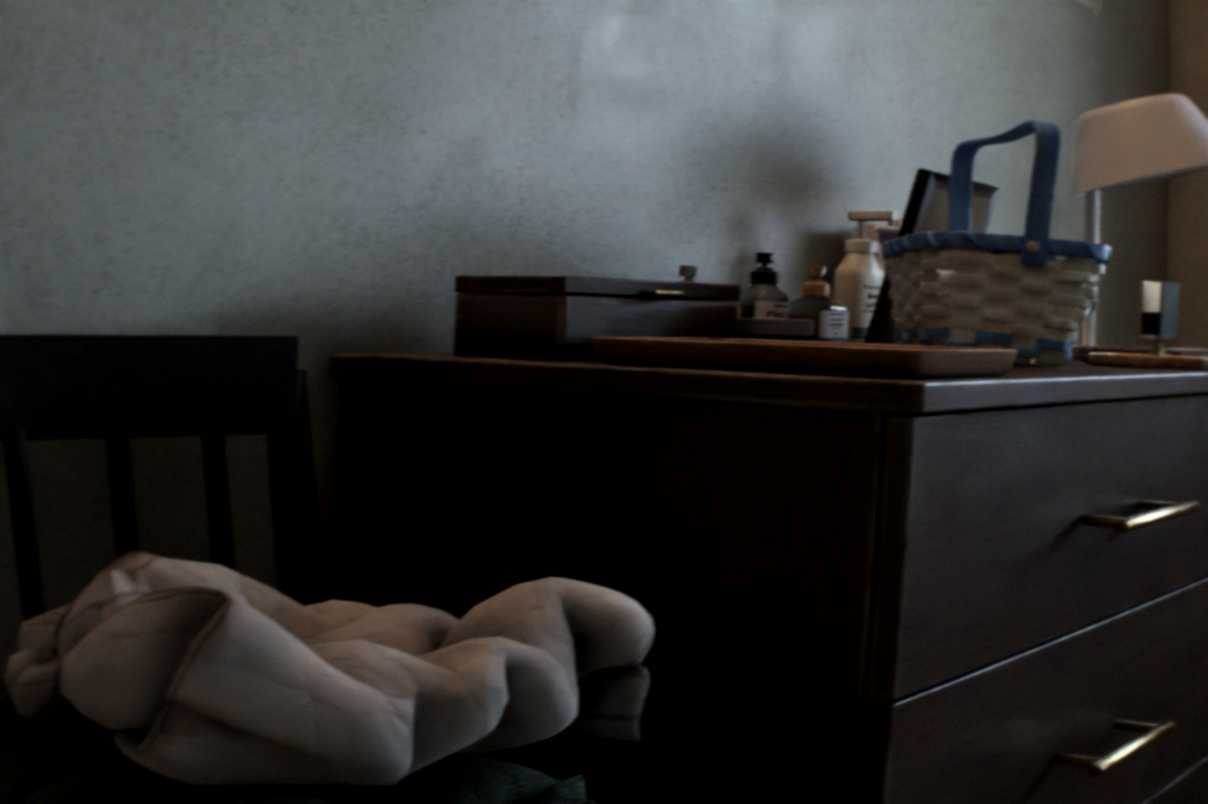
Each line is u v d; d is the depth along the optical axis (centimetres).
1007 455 105.6
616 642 78.3
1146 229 262.8
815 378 96.5
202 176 111.2
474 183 133.4
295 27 116.3
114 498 96.9
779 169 170.3
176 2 107.5
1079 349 178.6
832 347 98.2
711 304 126.3
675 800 105.0
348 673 66.7
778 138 169.7
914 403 92.8
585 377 106.0
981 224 155.9
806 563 98.7
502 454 111.9
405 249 127.8
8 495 100.9
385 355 117.4
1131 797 135.5
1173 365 141.8
